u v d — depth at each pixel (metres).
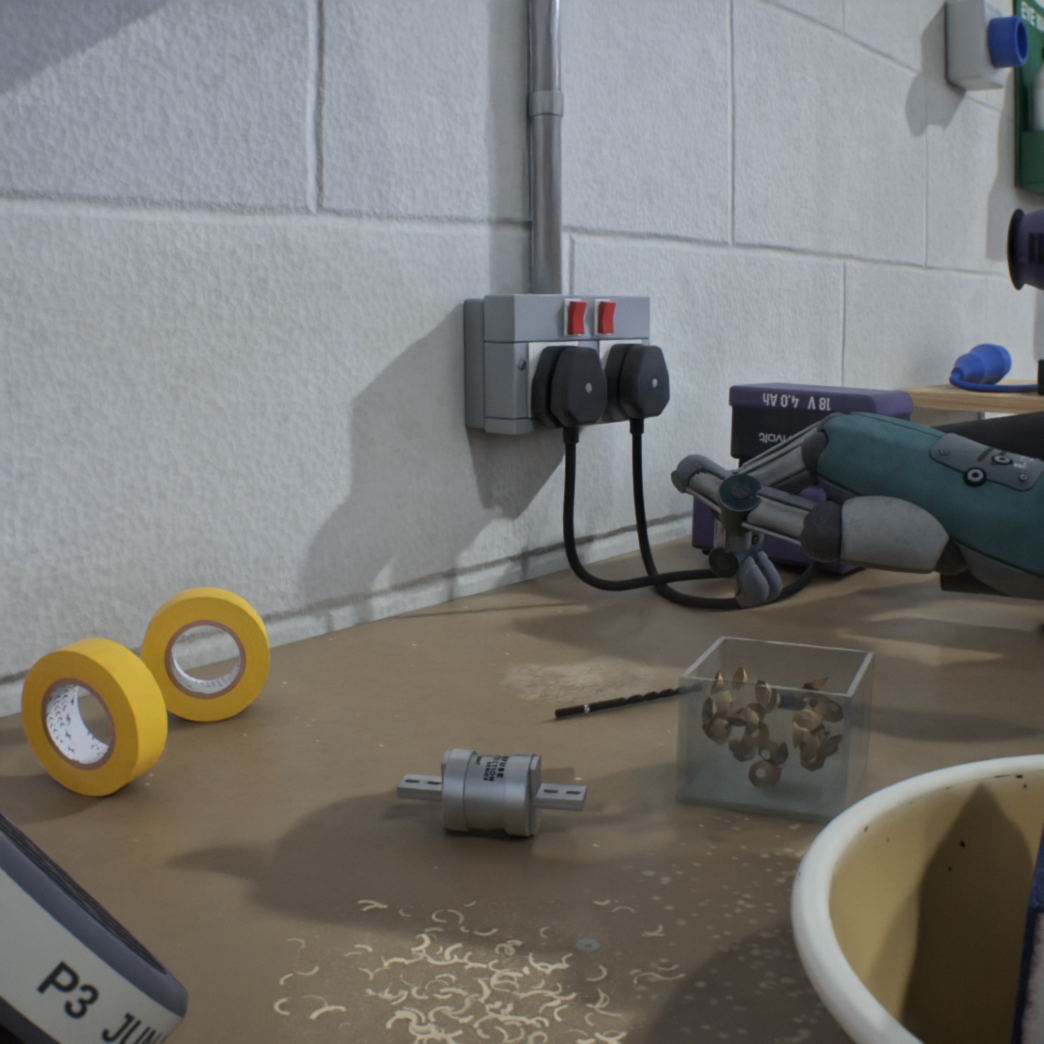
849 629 0.652
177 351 0.570
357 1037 0.278
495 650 0.622
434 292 0.702
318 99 0.618
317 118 0.619
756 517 0.422
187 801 0.423
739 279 0.971
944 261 1.335
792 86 1.015
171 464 0.574
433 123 0.686
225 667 0.592
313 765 0.460
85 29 0.509
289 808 0.418
